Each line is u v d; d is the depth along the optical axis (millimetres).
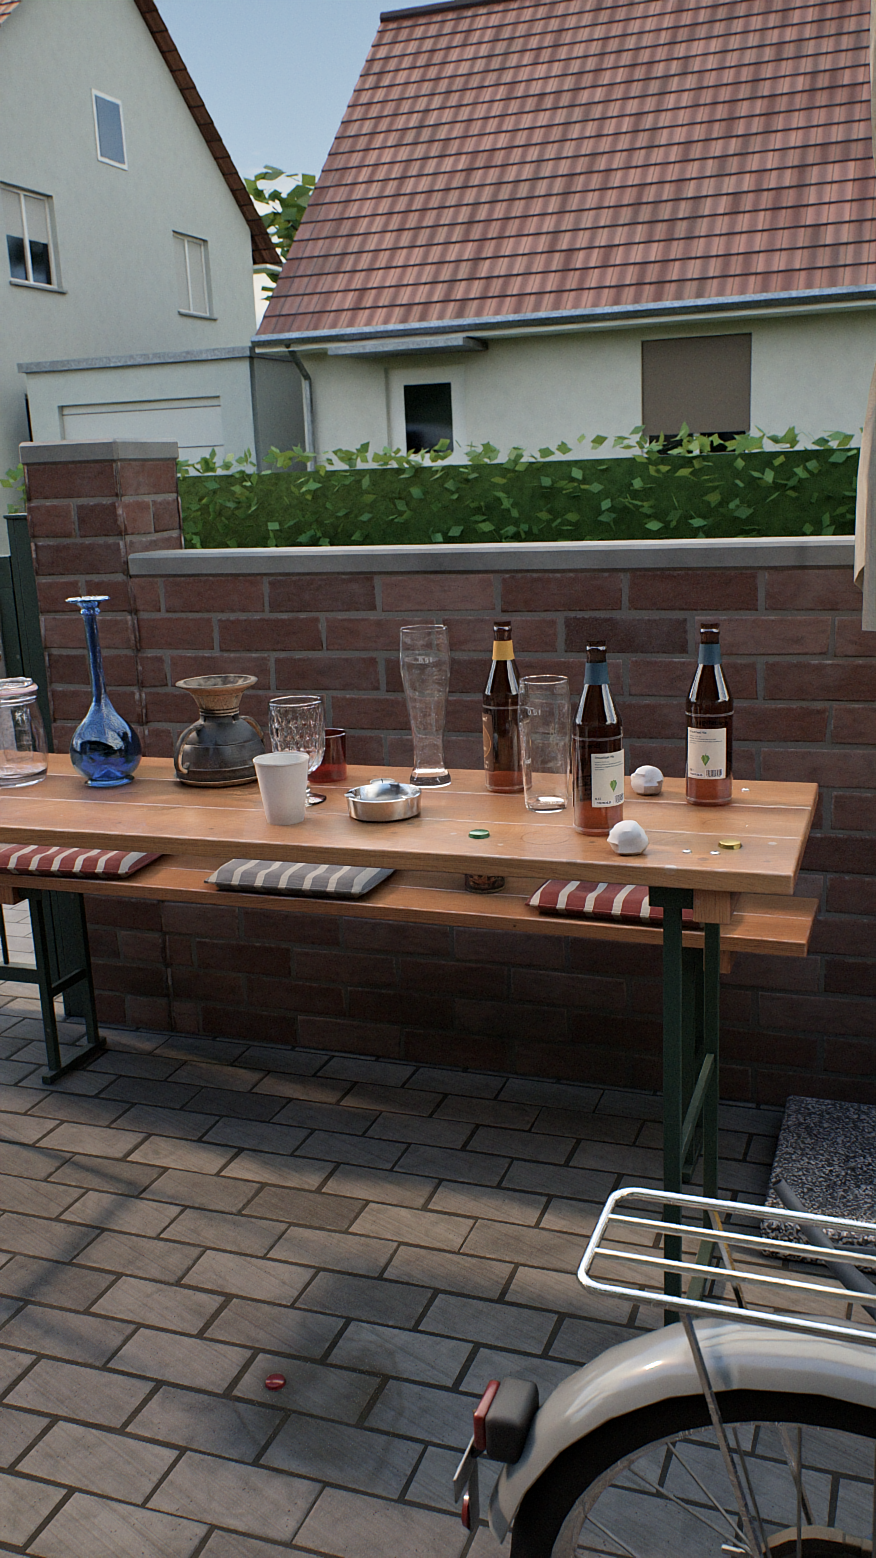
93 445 2743
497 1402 1121
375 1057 2871
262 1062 2869
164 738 2860
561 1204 2274
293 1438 1753
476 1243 2169
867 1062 2496
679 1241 1749
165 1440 1762
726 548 2354
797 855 1618
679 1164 1722
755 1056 2571
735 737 2435
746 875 1563
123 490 2768
